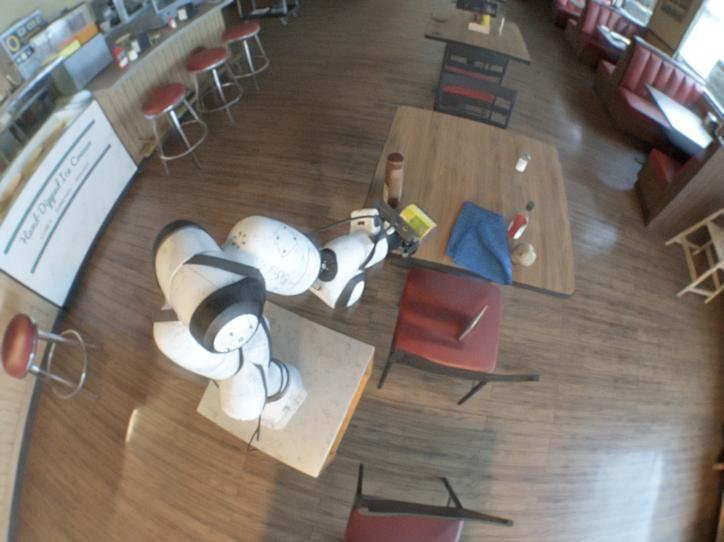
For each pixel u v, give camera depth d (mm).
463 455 1357
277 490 1259
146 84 1830
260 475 1288
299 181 2078
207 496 1203
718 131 1715
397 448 1379
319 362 1012
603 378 1500
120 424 1316
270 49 3073
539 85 2859
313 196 2021
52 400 1294
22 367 830
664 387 1431
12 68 1328
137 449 1265
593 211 2052
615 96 2475
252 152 2216
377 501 790
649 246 1935
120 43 1705
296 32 3308
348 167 2137
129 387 1425
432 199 1081
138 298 1679
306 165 2145
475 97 1909
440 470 1325
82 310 1614
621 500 1132
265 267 440
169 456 1278
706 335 1574
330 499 1253
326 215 1955
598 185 2186
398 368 1560
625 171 2314
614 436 1331
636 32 2709
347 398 962
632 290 1759
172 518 1108
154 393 1429
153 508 1115
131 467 1208
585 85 3048
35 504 902
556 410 1437
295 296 1719
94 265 1775
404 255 842
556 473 1273
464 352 1146
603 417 1393
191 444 1326
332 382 984
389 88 2609
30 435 1127
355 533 842
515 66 3028
